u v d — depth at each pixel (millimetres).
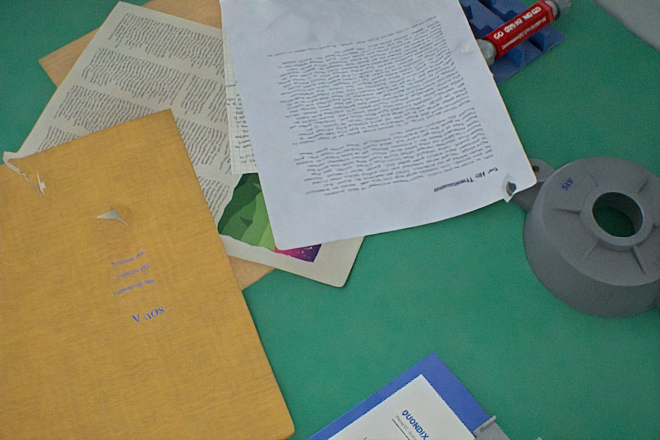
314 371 637
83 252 679
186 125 745
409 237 697
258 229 694
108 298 659
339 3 826
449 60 755
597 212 713
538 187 699
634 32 848
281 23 807
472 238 698
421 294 671
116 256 677
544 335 655
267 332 652
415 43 784
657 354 648
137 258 676
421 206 708
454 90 748
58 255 677
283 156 729
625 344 652
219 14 814
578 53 804
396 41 793
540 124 759
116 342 640
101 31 801
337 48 793
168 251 678
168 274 669
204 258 674
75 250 679
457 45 757
